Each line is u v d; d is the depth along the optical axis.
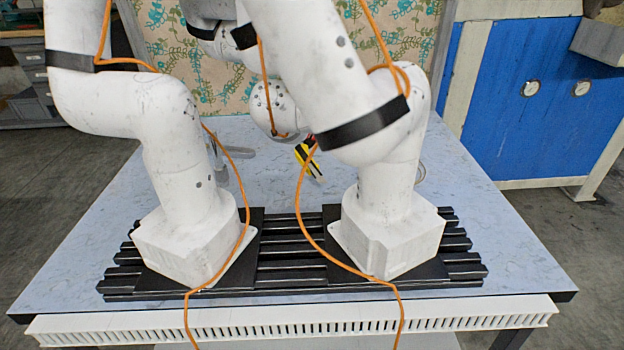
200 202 0.432
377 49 0.920
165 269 0.460
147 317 0.476
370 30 0.888
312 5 0.244
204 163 0.418
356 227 0.445
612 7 1.111
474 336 1.122
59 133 2.542
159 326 0.464
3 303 1.299
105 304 0.493
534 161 1.515
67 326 0.469
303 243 0.536
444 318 0.470
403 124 0.303
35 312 0.486
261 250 0.518
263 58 0.400
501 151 1.470
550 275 0.505
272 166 0.787
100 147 2.330
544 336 1.112
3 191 1.932
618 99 1.338
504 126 1.391
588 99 1.331
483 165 1.514
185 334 0.475
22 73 2.862
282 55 0.273
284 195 0.694
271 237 0.540
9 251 1.531
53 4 0.349
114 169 2.084
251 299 0.491
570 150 1.486
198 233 0.442
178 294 0.485
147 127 0.352
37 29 1.923
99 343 0.487
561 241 1.454
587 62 1.235
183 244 0.426
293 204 0.669
